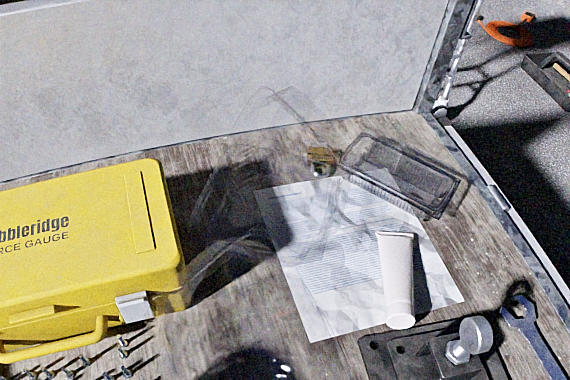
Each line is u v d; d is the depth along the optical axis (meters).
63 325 0.577
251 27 0.651
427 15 0.702
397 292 0.620
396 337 0.617
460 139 0.873
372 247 0.704
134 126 0.755
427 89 0.836
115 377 0.585
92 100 0.684
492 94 1.955
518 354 0.615
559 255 1.464
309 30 0.681
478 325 0.473
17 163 0.741
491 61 2.119
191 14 0.607
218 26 0.636
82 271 0.528
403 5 0.676
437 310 0.650
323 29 0.685
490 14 2.421
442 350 0.543
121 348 0.583
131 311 0.575
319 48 0.716
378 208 0.747
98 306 0.564
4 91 0.619
